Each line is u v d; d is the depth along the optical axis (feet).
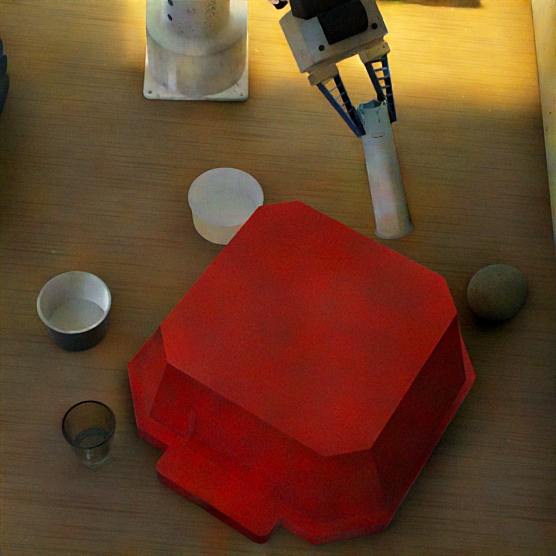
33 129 4.196
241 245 3.444
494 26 4.677
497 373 3.687
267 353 3.222
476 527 3.366
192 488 3.313
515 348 3.748
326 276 3.394
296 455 3.116
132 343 3.674
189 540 3.290
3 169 4.074
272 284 3.365
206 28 4.117
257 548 3.288
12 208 3.972
